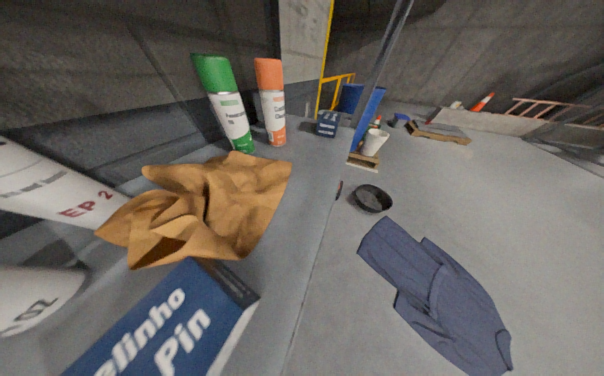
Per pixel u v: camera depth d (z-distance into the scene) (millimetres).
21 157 103
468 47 4338
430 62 4902
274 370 103
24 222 174
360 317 752
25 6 135
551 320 786
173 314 84
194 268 103
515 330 746
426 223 1248
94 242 164
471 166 2085
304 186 260
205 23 270
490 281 920
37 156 112
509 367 643
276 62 234
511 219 1337
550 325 769
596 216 1430
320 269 919
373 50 5323
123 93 209
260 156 334
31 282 106
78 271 134
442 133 2777
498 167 2106
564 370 652
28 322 106
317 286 848
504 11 3695
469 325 746
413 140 2756
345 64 6014
